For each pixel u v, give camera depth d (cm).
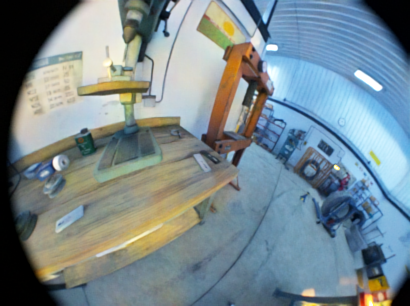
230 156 237.8
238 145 87.0
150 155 23.5
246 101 63.7
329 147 209.6
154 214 14.3
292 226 105.1
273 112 348.5
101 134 20.8
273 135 396.1
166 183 21.9
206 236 76.7
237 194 139.9
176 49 23.5
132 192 15.2
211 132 63.1
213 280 39.1
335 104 127.4
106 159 13.2
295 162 352.0
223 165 37.5
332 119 163.8
